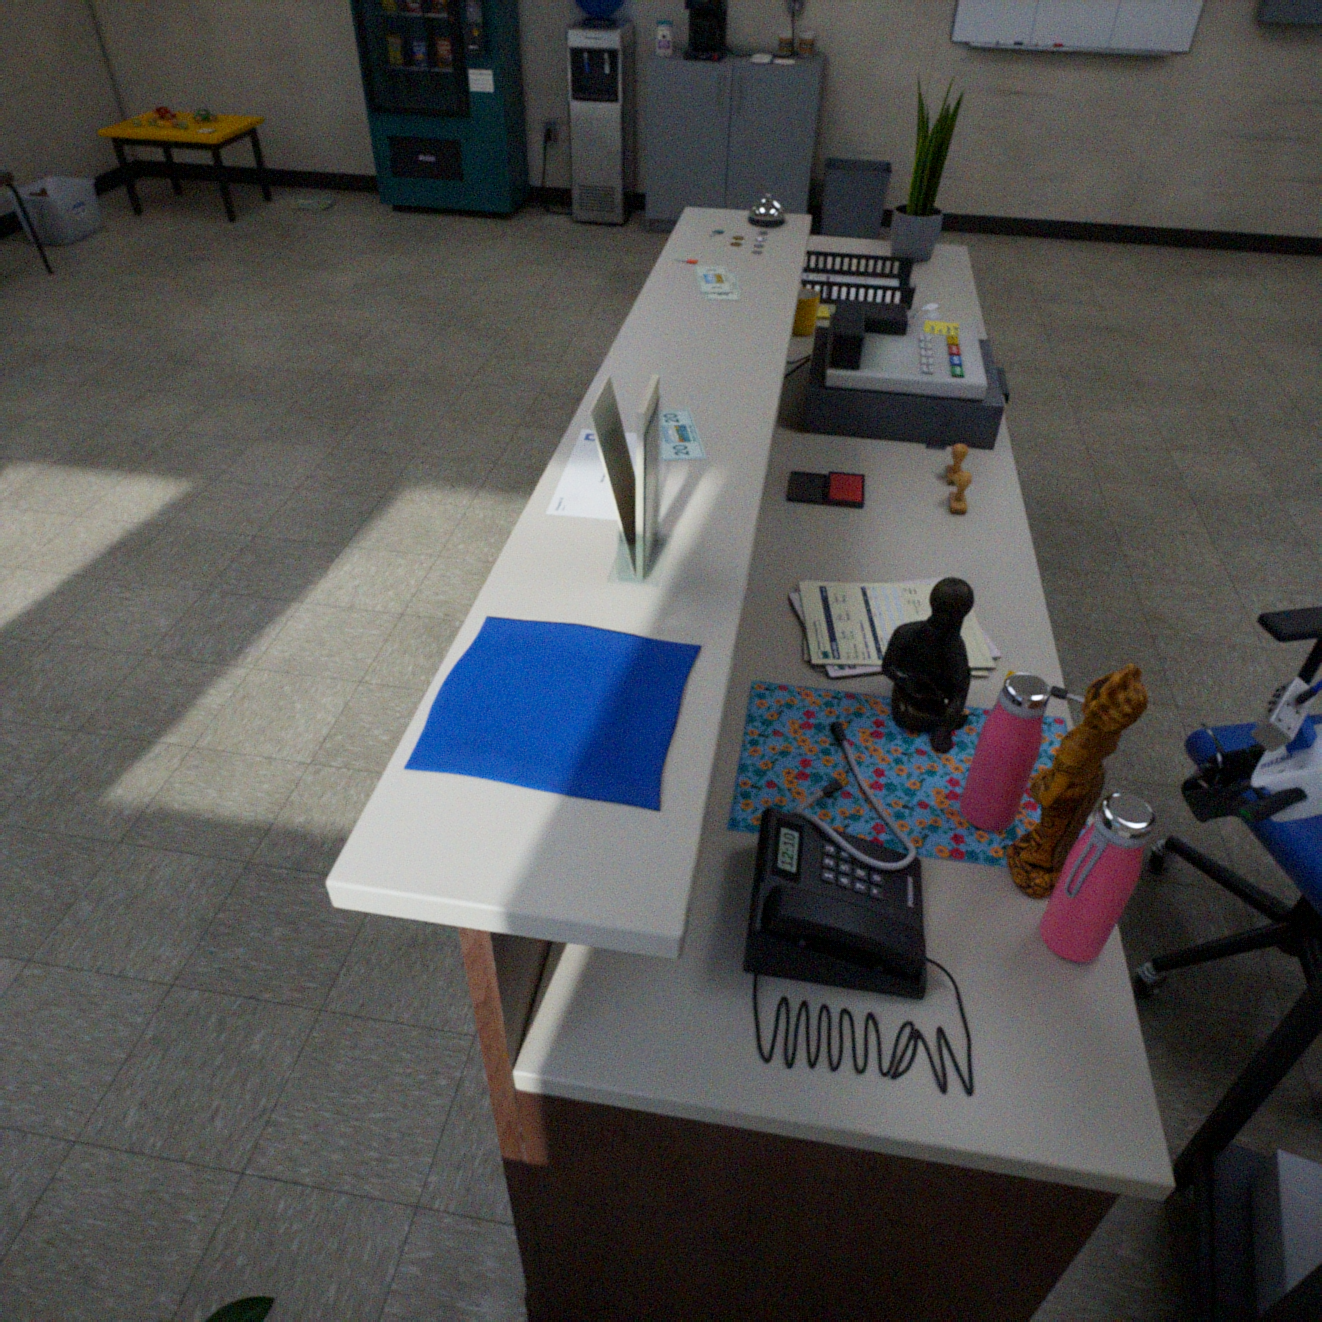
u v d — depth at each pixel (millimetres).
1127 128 5356
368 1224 1602
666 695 1000
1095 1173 948
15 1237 1577
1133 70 5190
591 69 5381
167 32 5848
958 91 5378
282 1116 1734
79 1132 1706
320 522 3232
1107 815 1008
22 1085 1768
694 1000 1080
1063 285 5133
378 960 1978
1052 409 3990
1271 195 5440
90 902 2072
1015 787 1217
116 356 4219
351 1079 1788
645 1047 1037
